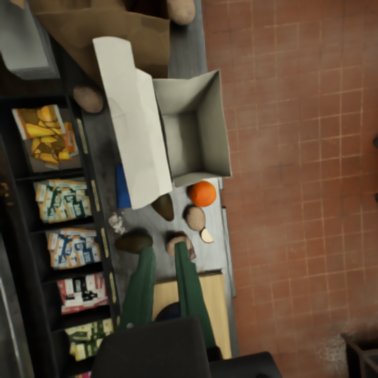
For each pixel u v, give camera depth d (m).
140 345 0.063
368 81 1.603
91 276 0.600
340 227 1.741
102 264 0.570
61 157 0.568
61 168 0.581
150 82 0.329
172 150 0.619
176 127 0.611
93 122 0.585
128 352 0.062
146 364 0.058
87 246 0.593
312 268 1.764
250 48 1.474
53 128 0.520
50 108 0.521
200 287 0.127
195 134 0.620
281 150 1.598
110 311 0.590
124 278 0.655
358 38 1.552
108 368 0.059
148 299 0.125
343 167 1.674
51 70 0.526
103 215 0.615
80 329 0.626
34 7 0.285
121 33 0.331
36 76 0.544
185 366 0.057
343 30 1.534
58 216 0.573
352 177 1.693
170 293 0.658
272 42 1.486
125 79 0.220
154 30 0.323
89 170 0.559
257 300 1.746
